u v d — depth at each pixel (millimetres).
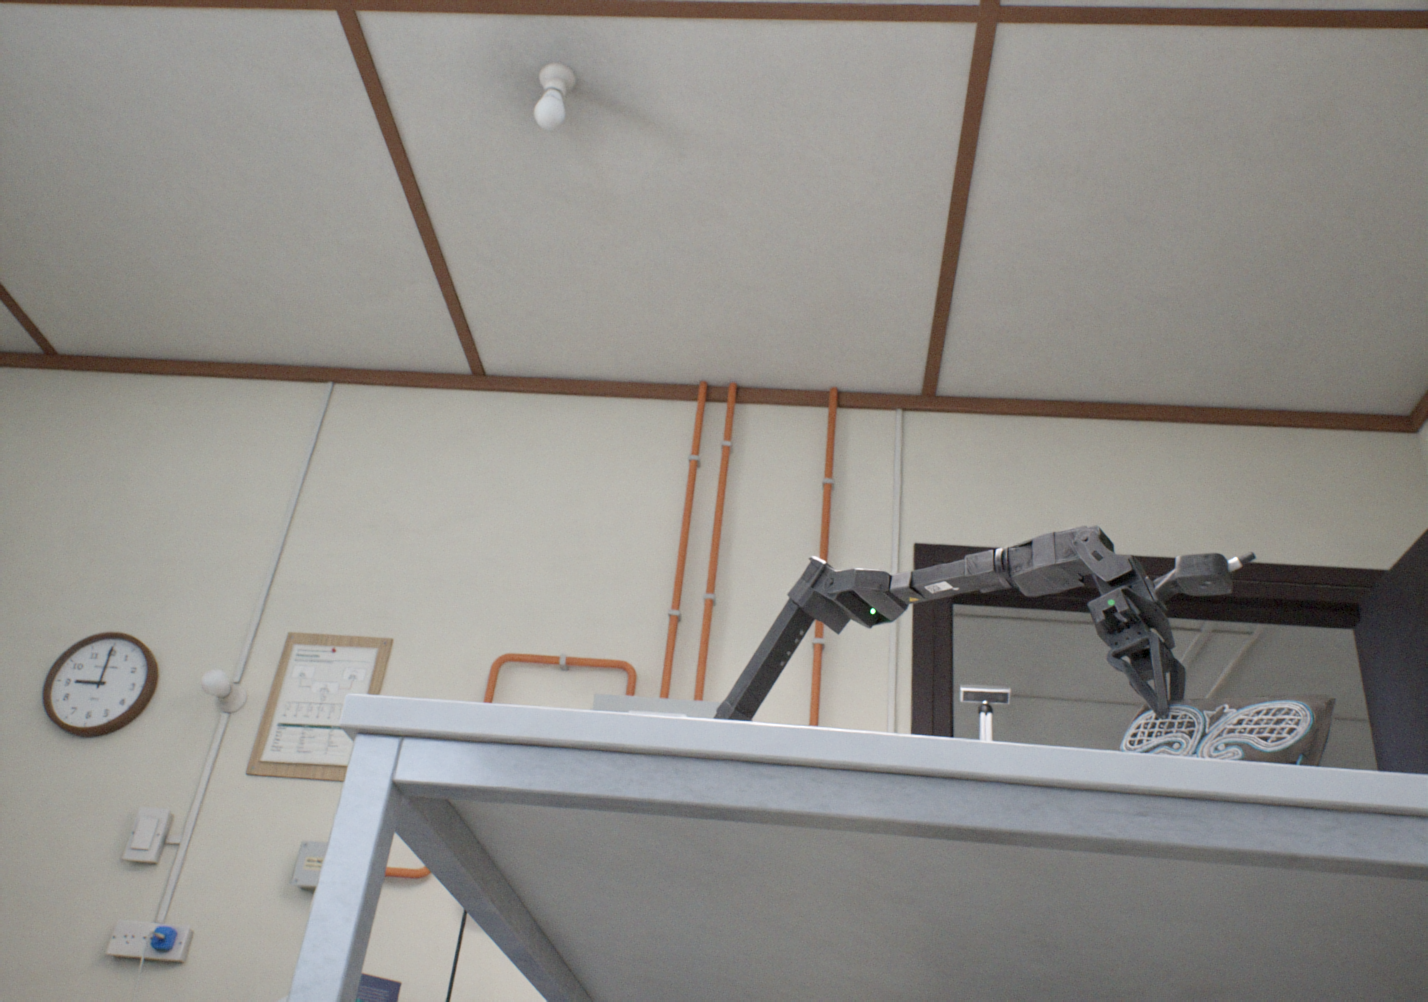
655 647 3050
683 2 2379
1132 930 1127
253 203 2982
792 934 1276
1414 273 2816
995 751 829
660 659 3033
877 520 3199
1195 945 1151
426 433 3416
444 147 2766
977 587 1447
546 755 851
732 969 1460
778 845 1008
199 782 2938
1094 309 3017
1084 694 4963
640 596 3124
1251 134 2528
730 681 2994
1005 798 823
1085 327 3076
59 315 3443
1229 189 2656
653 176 2777
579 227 2940
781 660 1566
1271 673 4636
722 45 2462
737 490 3269
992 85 2483
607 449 3357
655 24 2435
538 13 2432
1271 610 3065
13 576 3253
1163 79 2434
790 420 3374
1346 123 2483
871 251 2915
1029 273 2930
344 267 3150
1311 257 2804
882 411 3372
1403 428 3232
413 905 2765
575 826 1017
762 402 3393
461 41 2516
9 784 2961
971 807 821
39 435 3481
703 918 1253
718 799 830
